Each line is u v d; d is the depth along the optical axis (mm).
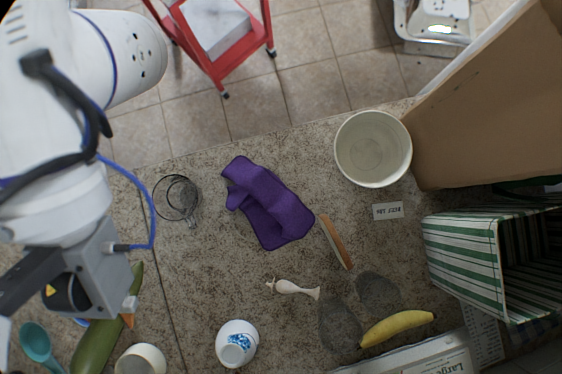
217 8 1237
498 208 446
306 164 606
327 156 607
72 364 244
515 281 494
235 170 595
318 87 1544
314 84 1545
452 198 602
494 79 310
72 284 227
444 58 1548
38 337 586
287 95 1543
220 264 598
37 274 190
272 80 1547
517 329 577
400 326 555
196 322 593
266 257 598
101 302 253
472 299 426
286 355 589
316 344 590
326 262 597
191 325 593
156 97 1547
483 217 399
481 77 328
